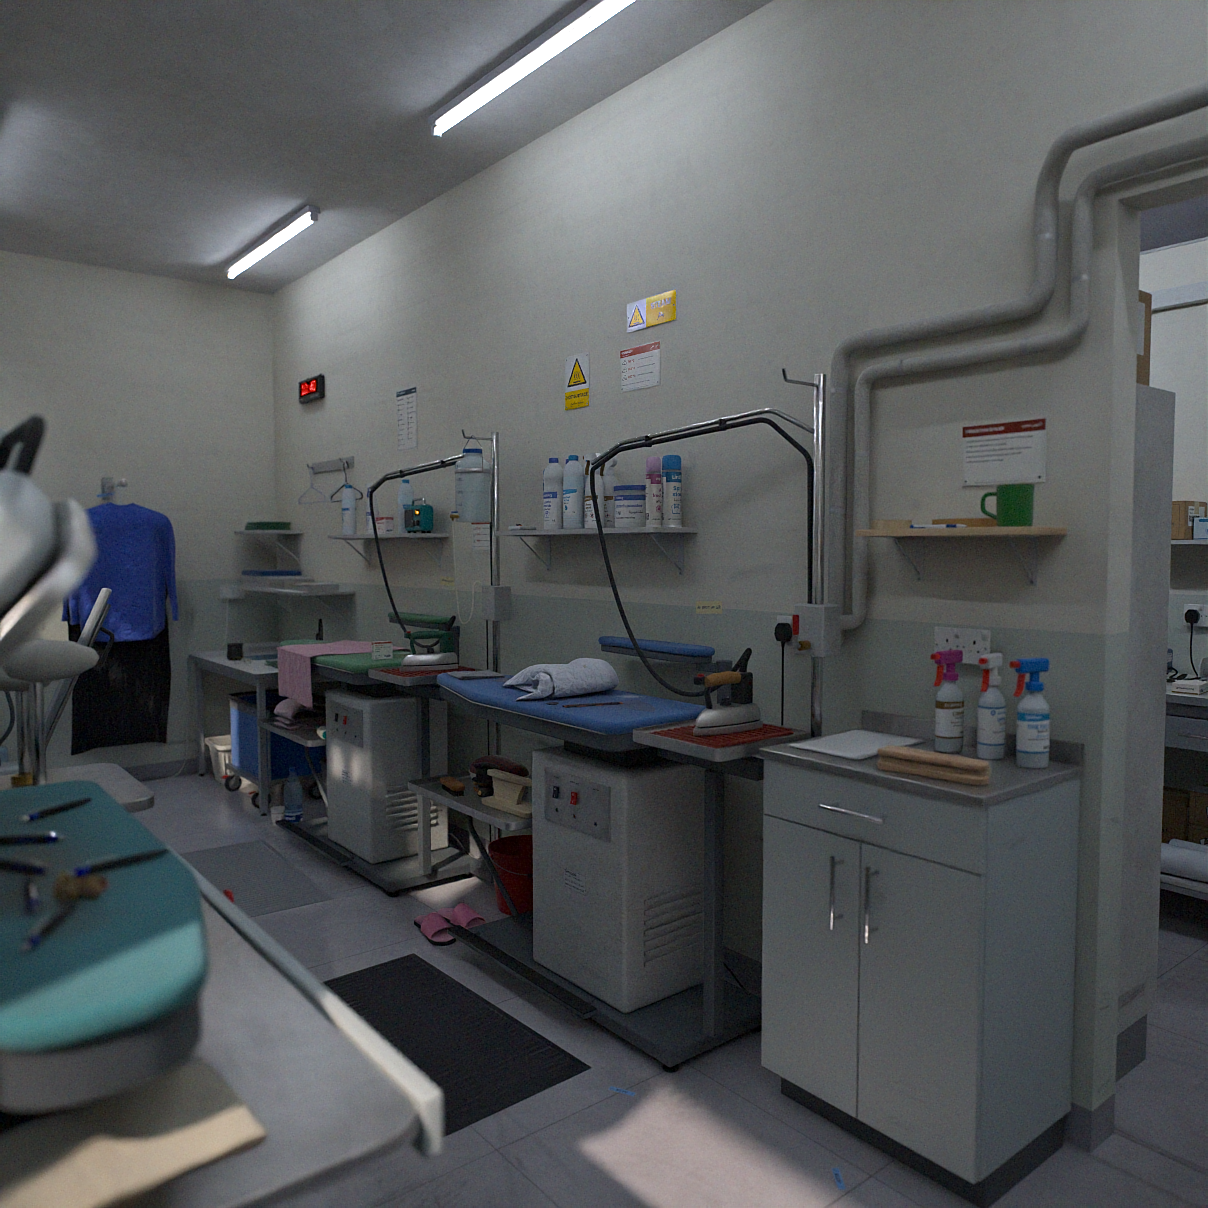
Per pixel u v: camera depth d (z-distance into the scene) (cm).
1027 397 223.5
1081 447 214.2
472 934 317.1
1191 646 378.3
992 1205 201.0
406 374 464.6
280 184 419.2
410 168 401.9
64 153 385.4
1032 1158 211.5
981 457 232.6
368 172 406.0
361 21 289.2
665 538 323.3
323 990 142.0
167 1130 108.8
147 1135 107.9
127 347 551.8
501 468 401.3
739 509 296.3
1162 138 198.9
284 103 342.6
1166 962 318.1
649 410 327.3
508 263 391.7
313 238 492.7
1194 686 327.8
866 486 255.6
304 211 447.4
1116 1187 206.5
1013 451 226.2
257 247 498.0
